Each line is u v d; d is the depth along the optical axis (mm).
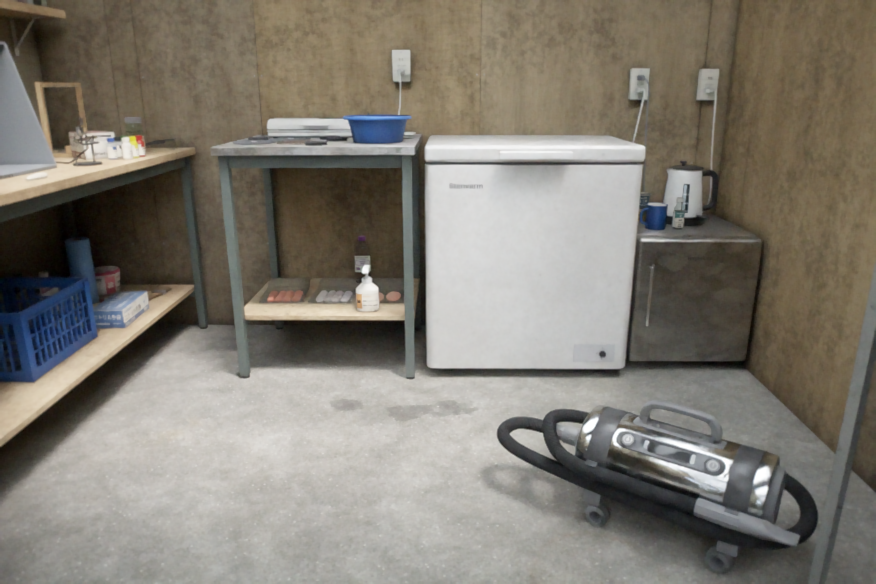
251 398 2275
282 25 2599
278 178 2783
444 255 2287
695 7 2556
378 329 2926
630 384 2375
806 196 2071
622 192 2212
